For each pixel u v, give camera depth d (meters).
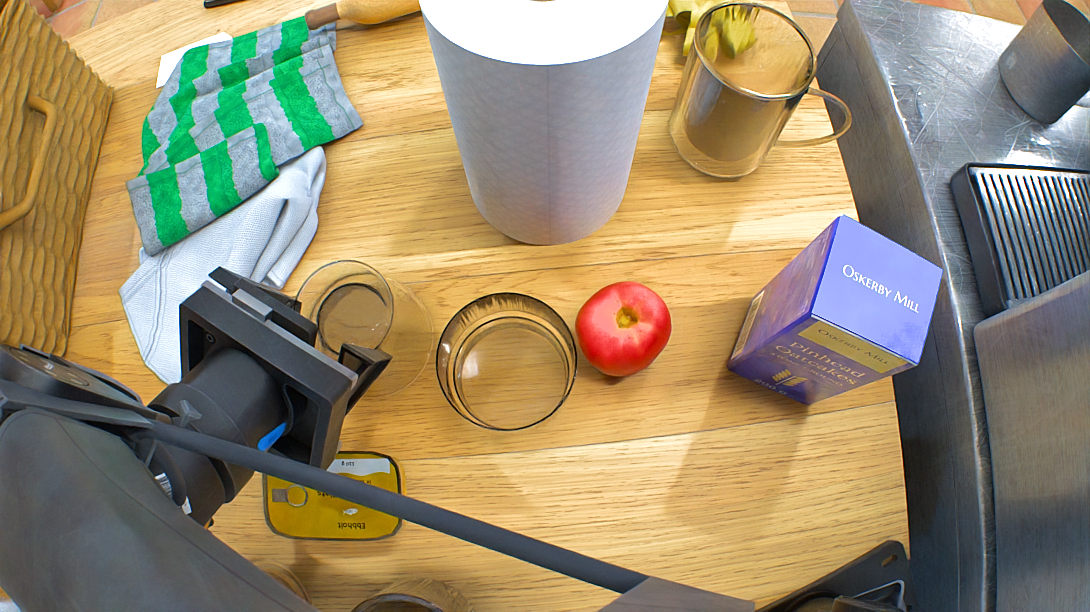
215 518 0.441
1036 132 0.477
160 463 0.208
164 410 0.249
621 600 0.117
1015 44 0.452
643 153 0.507
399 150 0.509
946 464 0.456
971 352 0.427
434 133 0.512
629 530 0.441
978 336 0.417
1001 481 0.386
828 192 0.500
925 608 0.473
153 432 0.191
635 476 0.450
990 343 0.401
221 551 0.120
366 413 0.460
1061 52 0.392
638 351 0.417
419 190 0.501
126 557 0.094
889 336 0.300
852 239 0.312
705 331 0.473
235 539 0.437
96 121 0.507
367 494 0.178
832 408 0.459
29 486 0.114
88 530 0.100
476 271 0.485
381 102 0.521
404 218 0.495
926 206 0.459
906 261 0.310
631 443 0.455
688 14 0.516
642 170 0.504
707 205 0.497
